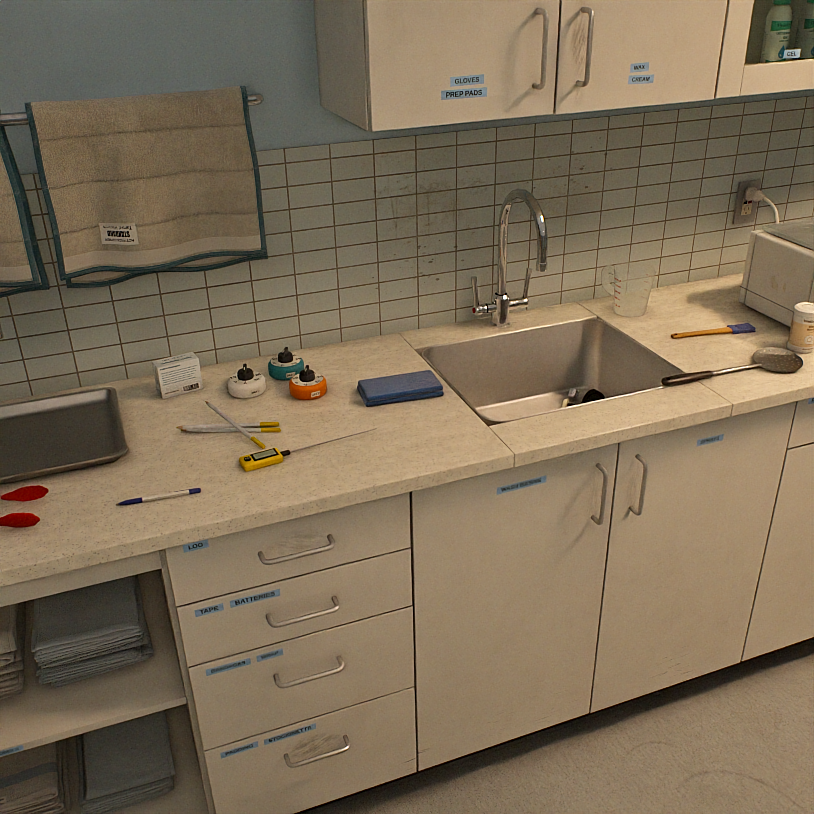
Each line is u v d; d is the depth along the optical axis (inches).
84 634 66.37
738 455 74.76
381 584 66.52
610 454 69.22
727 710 88.32
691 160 87.96
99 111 61.97
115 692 66.16
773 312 84.12
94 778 74.74
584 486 69.74
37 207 67.90
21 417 70.68
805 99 89.73
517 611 73.34
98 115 62.08
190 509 58.84
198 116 64.51
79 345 73.82
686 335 81.71
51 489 61.37
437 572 68.07
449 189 79.80
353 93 63.65
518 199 82.81
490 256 84.44
